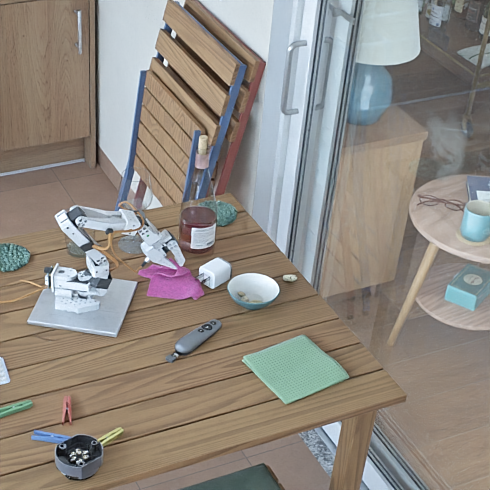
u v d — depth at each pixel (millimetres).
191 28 2908
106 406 2156
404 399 2245
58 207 3946
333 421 2186
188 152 2927
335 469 2422
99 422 2121
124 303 2393
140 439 2092
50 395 2170
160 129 3063
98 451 2021
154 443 2087
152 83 3065
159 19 3322
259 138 2903
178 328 2361
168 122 3010
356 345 2352
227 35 2856
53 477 2002
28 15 3667
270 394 2214
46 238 2583
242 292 2438
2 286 2434
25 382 2194
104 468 2028
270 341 2344
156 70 3085
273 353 2294
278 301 2454
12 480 1990
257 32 2771
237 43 2820
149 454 2063
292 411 2180
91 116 4018
